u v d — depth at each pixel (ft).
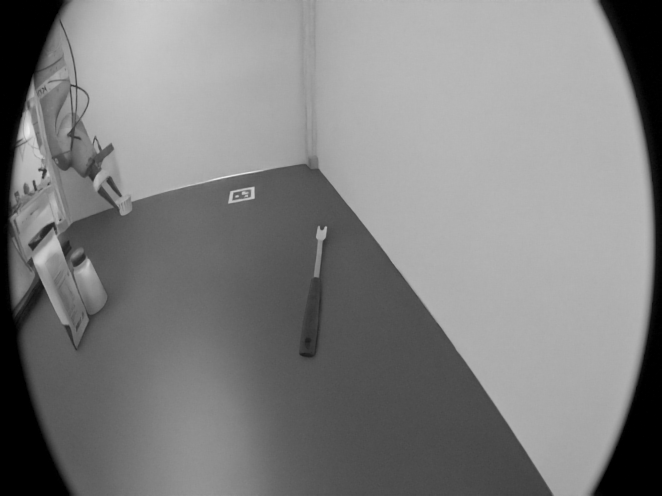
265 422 0.835
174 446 0.691
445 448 0.733
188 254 1.676
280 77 2.766
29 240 4.152
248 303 1.330
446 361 1.034
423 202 1.235
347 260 1.654
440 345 1.108
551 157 0.526
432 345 1.112
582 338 0.449
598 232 0.394
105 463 0.530
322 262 1.635
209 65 2.381
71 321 0.837
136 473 0.560
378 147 1.616
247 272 1.540
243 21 2.318
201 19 2.115
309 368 1.037
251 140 2.954
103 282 1.349
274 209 2.243
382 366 1.042
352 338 1.167
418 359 1.058
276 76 2.744
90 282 1.069
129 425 0.691
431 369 1.010
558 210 0.527
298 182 2.777
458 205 0.988
